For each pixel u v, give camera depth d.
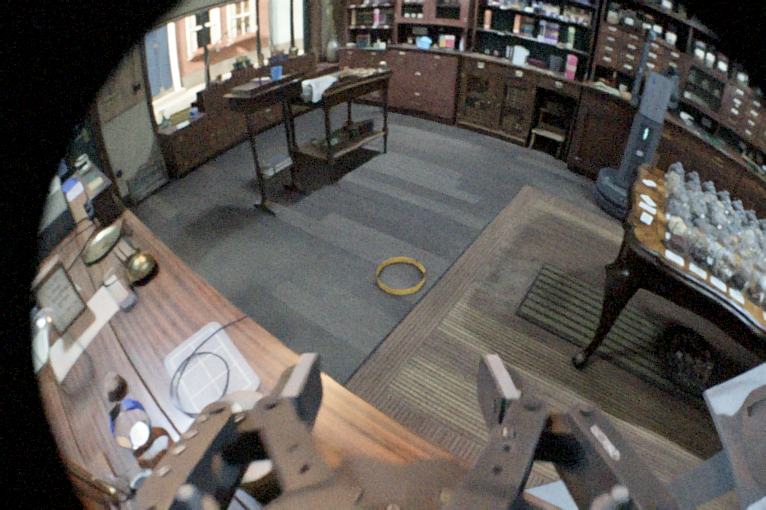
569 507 1.188
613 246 2.300
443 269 2.034
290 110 2.295
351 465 0.087
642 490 0.072
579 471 0.107
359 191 2.543
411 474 0.085
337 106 3.971
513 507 0.073
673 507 0.063
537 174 2.904
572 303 1.908
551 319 1.825
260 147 3.147
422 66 3.148
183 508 0.064
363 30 3.462
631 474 0.078
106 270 0.650
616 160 2.685
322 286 1.906
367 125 2.732
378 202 2.451
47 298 0.434
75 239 0.749
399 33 3.248
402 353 1.654
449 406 1.492
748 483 0.358
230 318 0.580
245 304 1.796
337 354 1.635
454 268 2.037
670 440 1.368
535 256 2.152
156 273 0.647
